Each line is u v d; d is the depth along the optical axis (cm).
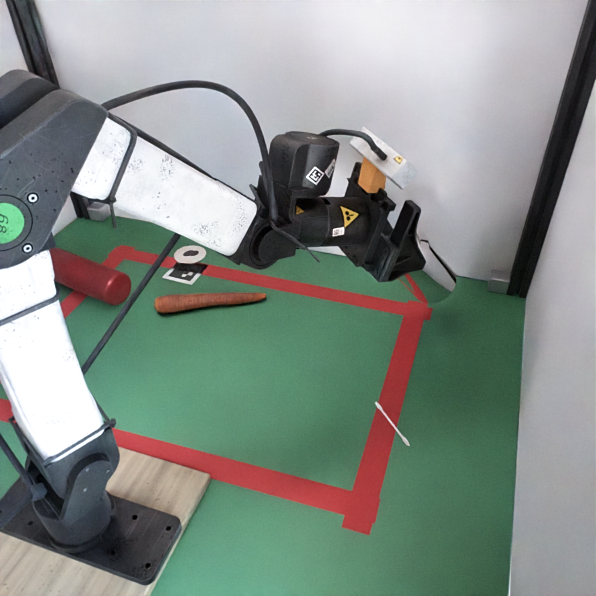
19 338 39.8
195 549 57.2
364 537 57.8
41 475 53.8
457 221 86.1
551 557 41.0
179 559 56.4
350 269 94.3
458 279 91.6
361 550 56.8
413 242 64.4
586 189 56.9
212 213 47.5
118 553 54.6
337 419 69.8
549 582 40.1
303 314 85.5
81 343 81.4
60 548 54.3
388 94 77.2
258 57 80.0
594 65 64.4
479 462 64.6
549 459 48.2
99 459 49.3
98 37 86.3
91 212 107.2
